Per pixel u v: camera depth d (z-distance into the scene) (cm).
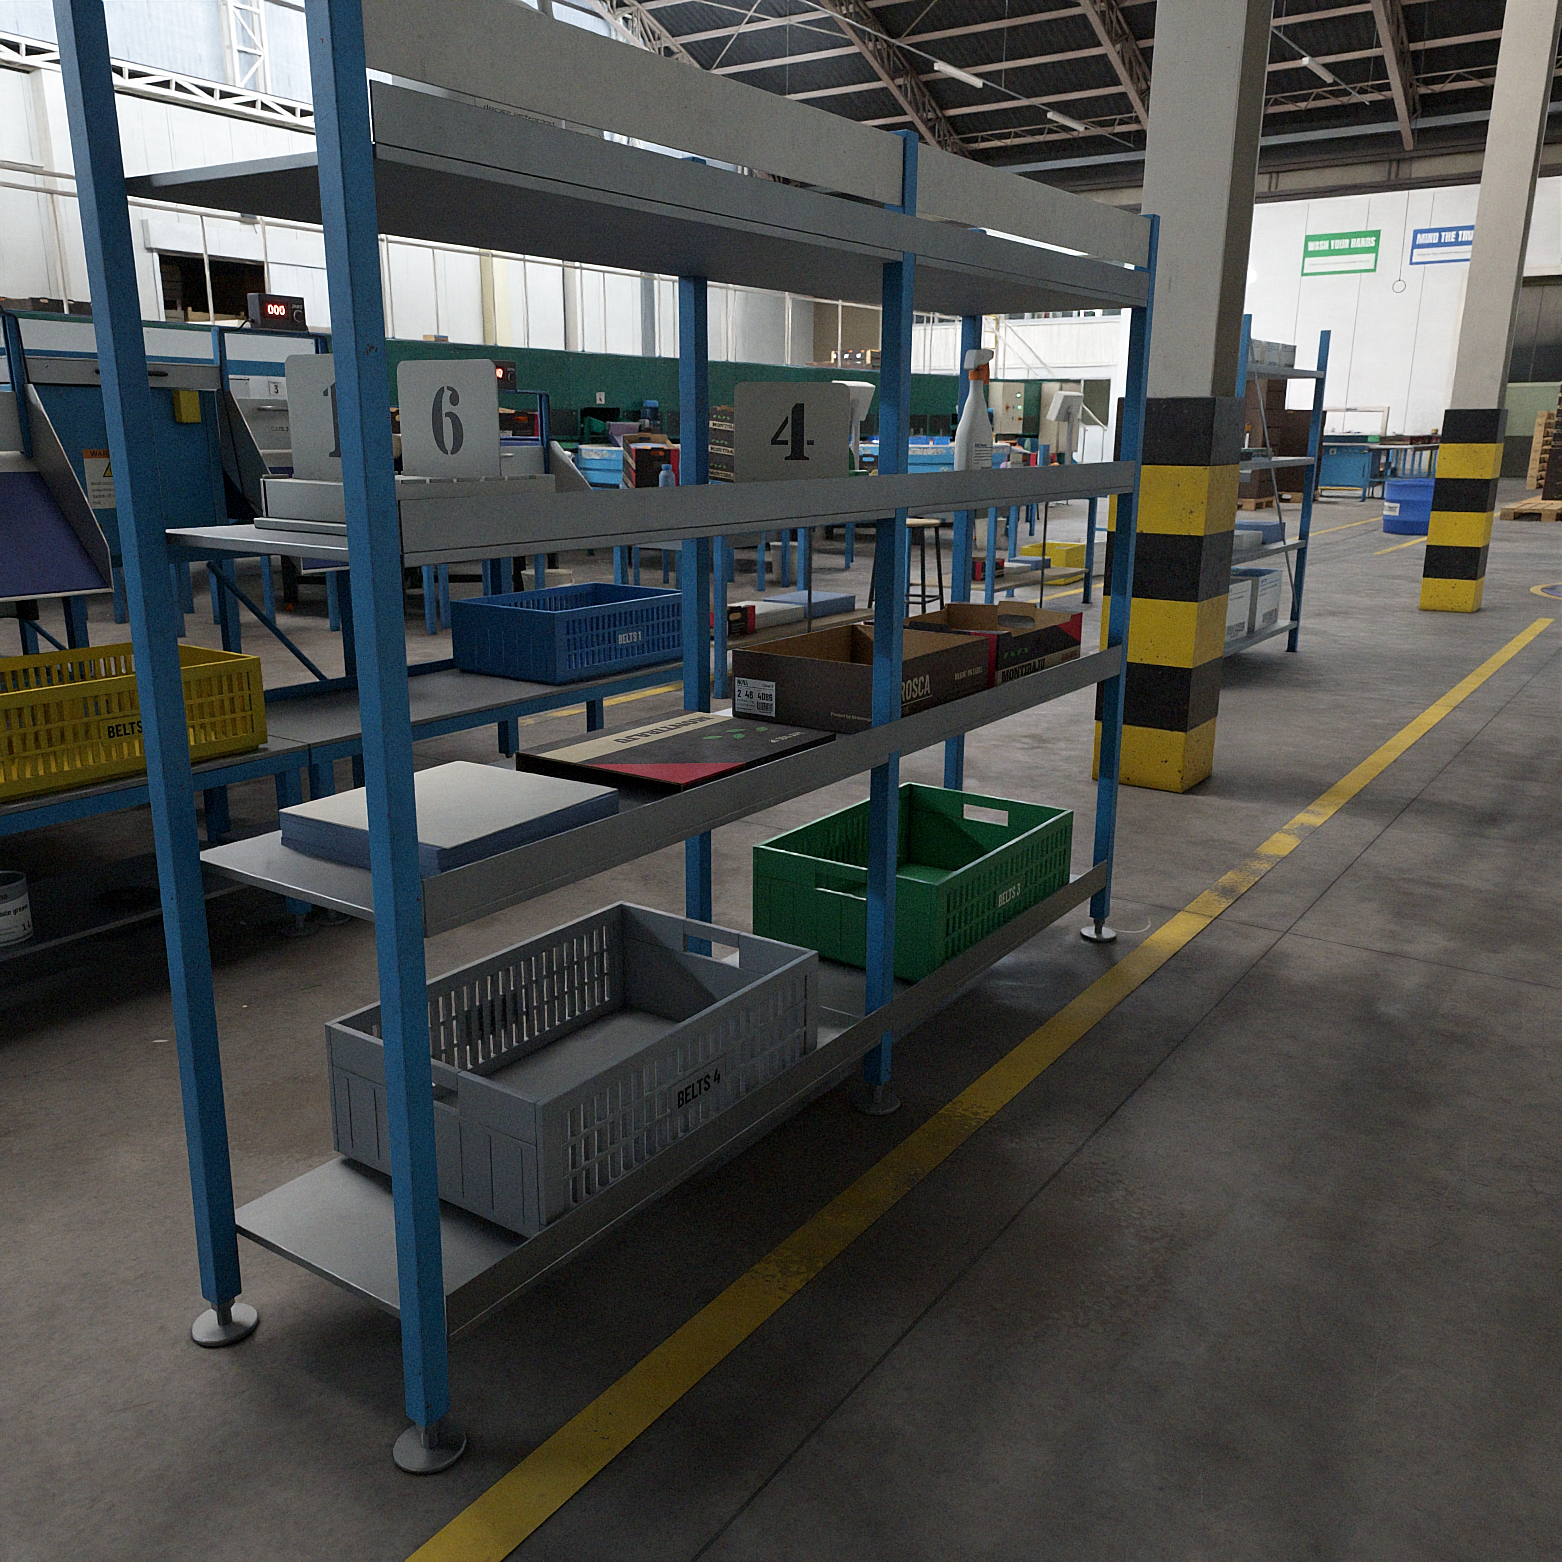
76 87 140.1
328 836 163.1
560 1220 167.0
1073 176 3198.0
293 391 158.0
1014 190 225.1
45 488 297.2
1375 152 2822.5
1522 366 3353.6
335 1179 185.2
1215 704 448.3
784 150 173.4
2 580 277.6
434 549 135.6
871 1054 231.4
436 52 128.4
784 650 253.5
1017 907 273.3
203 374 328.7
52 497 297.0
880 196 192.9
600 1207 173.1
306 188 140.7
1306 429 1976.7
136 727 274.2
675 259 197.9
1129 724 438.2
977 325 299.7
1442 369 2826.8
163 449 326.4
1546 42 775.3
